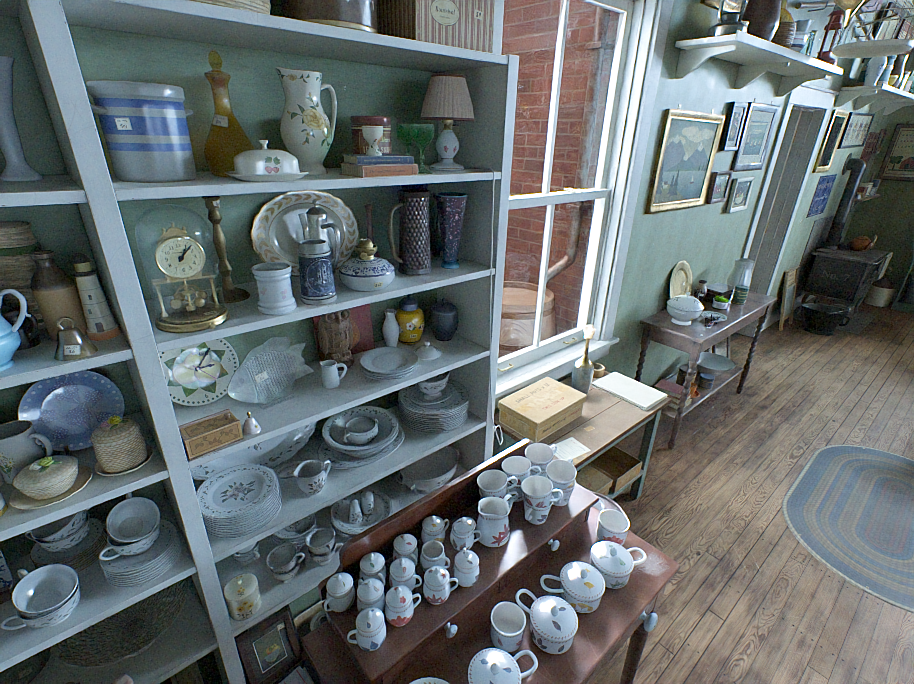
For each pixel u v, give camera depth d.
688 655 1.777
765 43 2.112
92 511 1.174
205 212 1.117
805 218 4.502
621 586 1.179
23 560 1.098
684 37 2.181
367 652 0.938
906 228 5.500
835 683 1.704
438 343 1.582
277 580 1.371
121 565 1.025
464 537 1.136
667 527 2.350
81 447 1.015
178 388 1.168
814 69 2.710
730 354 4.245
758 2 2.135
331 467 1.380
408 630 0.980
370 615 0.919
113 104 0.796
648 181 2.396
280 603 1.306
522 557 1.155
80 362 0.812
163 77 0.984
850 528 2.374
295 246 1.265
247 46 1.045
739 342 4.500
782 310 4.733
